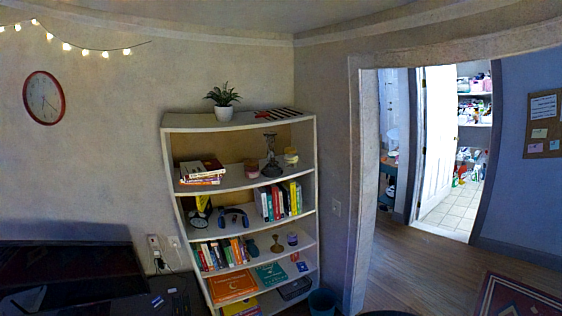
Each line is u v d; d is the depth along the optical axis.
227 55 1.100
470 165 1.782
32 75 0.344
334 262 0.573
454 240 0.718
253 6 0.698
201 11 0.756
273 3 0.668
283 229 0.816
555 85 0.682
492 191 0.751
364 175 0.694
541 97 0.748
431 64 0.583
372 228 0.612
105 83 0.650
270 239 0.700
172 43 0.935
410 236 0.988
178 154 0.735
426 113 1.640
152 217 0.482
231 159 0.884
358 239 0.553
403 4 0.724
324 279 0.543
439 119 1.691
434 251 0.682
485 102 2.190
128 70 0.752
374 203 0.673
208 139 0.858
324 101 1.012
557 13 0.282
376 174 0.733
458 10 0.535
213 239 0.454
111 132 0.580
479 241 0.542
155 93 0.805
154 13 0.787
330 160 0.876
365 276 0.448
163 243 0.416
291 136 1.125
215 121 0.791
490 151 0.934
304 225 0.822
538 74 0.826
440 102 1.771
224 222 0.575
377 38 0.809
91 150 0.460
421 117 1.609
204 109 0.931
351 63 0.889
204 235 0.457
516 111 0.892
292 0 0.640
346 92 0.896
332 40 1.033
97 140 0.508
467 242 0.622
